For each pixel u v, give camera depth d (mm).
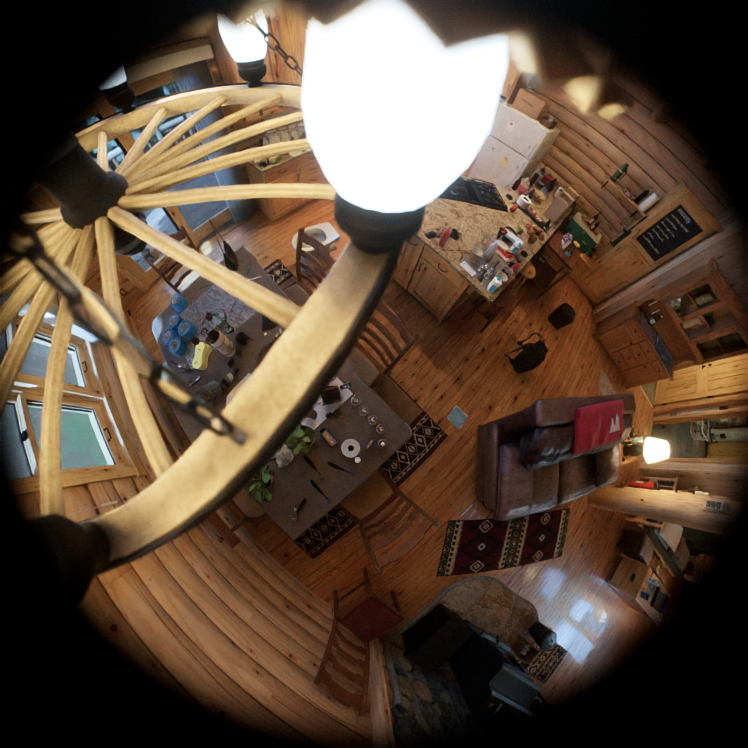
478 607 1775
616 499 1891
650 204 1773
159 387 105
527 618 1738
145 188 244
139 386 179
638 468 2542
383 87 62
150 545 119
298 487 1395
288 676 752
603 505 2041
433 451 2301
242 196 262
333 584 1786
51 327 969
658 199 1667
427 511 2128
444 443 2343
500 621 1721
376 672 1074
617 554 2095
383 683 990
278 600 1307
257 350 1605
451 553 2004
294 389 179
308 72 68
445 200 2086
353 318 201
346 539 1960
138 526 123
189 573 917
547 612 1805
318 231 2370
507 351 2726
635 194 1934
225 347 1431
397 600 1638
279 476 1397
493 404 2520
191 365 1500
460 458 2317
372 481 1688
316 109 79
